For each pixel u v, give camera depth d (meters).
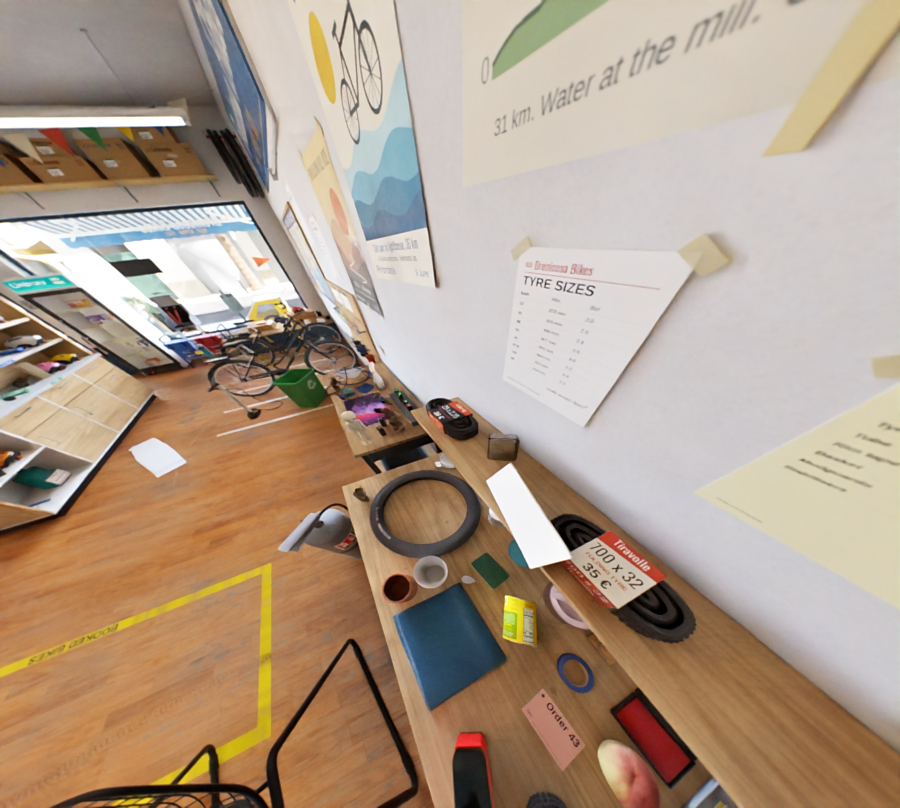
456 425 0.655
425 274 0.599
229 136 2.627
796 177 0.146
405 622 0.668
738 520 0.273
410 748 0.934
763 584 0.285
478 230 0.383
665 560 0.401
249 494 1.974
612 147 0.206
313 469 2.125
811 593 0.249
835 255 0.148
